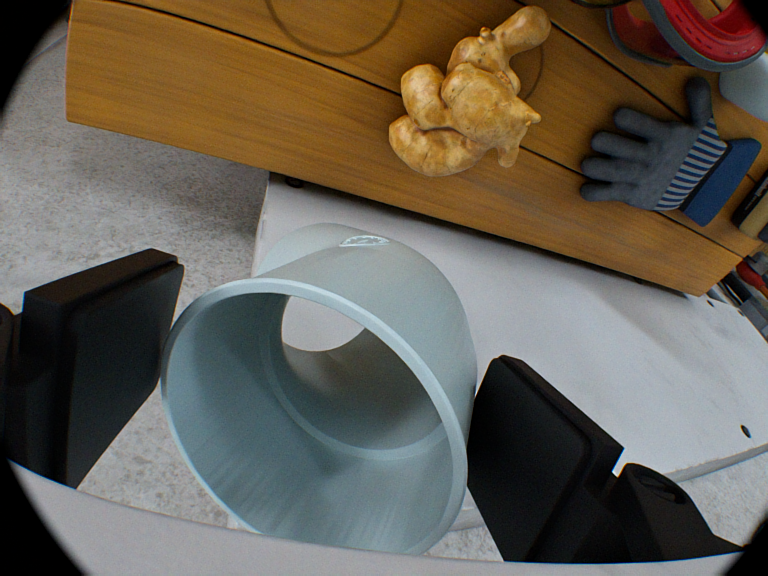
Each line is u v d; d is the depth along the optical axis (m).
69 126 0.396
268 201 0.320
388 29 0.263
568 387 0.318
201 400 0.090
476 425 0.092
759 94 0.289
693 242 0.514
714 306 0.700
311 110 0.294
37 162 0.339
